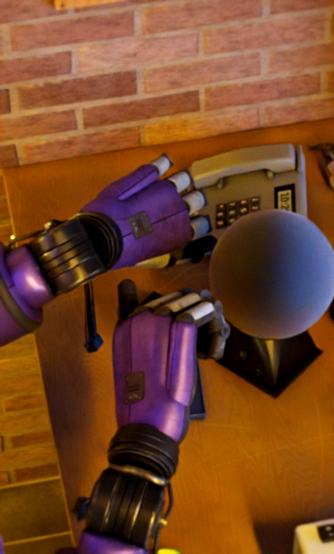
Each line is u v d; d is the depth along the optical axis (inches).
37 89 93.94
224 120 99.35
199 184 94.20
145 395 70.04
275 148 93.15
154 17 91.67
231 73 96.42
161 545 76.54
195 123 98.98
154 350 70.52
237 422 82.27
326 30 95.53
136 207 80.19
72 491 79.12
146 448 68.16
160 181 82.13
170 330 70.69
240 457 80.52
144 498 66.70
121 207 79.43
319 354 85.47
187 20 92.39
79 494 78.97
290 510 77.94
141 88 95.86
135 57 93.74
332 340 86.49
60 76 93.70
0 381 114.51
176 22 92.33
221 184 93.80
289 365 83.62
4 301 73.36
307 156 98.25
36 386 115.91
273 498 78.52
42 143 97.38
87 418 82.70
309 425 82.00
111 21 91.25
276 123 100.58
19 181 97.07
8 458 122.06
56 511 122.90
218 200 93.36
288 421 82.24
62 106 95.56
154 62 94.49
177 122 98.59
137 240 79.74
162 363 70.24
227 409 82.95
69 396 83.87
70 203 95.43
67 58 92.63
